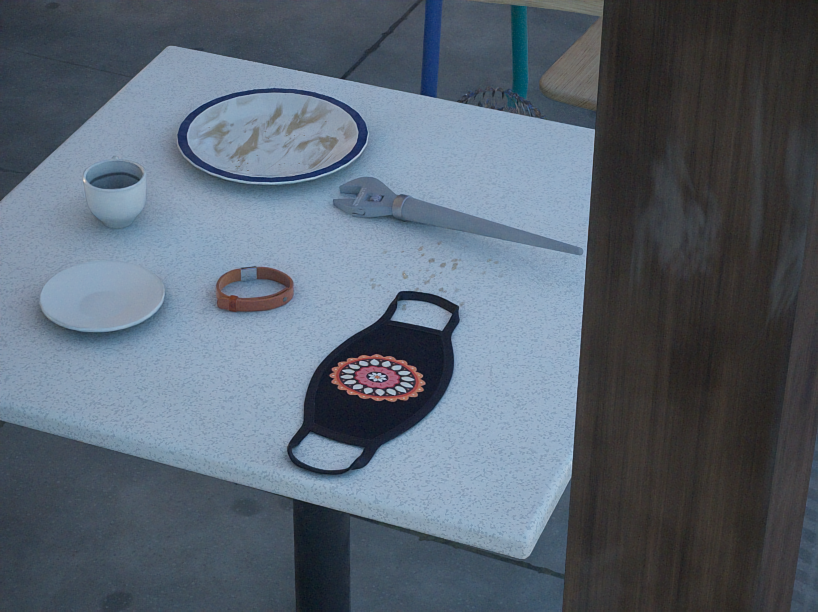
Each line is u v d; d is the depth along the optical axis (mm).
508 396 1818
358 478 1723
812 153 785
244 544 2777
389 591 2703
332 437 1763
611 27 792
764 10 762
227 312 1921
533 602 2688
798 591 2710
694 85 790
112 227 2037
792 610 2680
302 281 1965
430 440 1766
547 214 2068
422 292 1942
